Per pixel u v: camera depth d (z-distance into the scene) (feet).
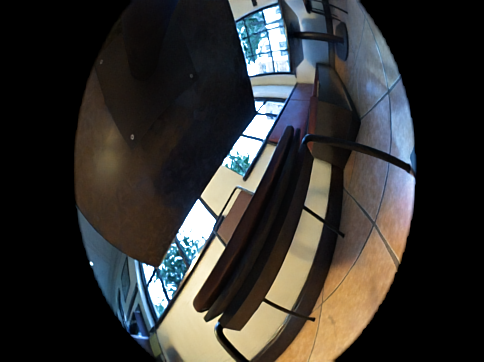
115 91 0.201
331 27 2.009
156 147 0.635
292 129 0.773
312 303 1.025
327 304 0.665
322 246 1.600
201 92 0.847
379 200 0.458
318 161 2.791
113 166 0.315
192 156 0.951
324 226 1.807
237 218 2.068
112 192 0.311
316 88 2.104
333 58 3.280
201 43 0.650
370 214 0.606
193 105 0.823
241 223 0.504
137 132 0.459
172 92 0.615
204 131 0.997
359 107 1.223
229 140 1.322
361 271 0.379
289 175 0.697
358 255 0.587
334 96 1.745
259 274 0.499
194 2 0.358
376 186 0.578
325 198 2.166
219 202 3.206
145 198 0.603
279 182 0.575
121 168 0.385
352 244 0.847
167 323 1.015
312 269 1.452
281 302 1.335
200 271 2.141
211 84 0.903
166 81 0.542
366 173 0.920
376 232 0.372
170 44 0.433
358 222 0.881
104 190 0.233
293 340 0.641
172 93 0.618
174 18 0.327
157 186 0.696
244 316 0.396
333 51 2.984
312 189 2.443
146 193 0.609
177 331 0.925
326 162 2.659
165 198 0.778
